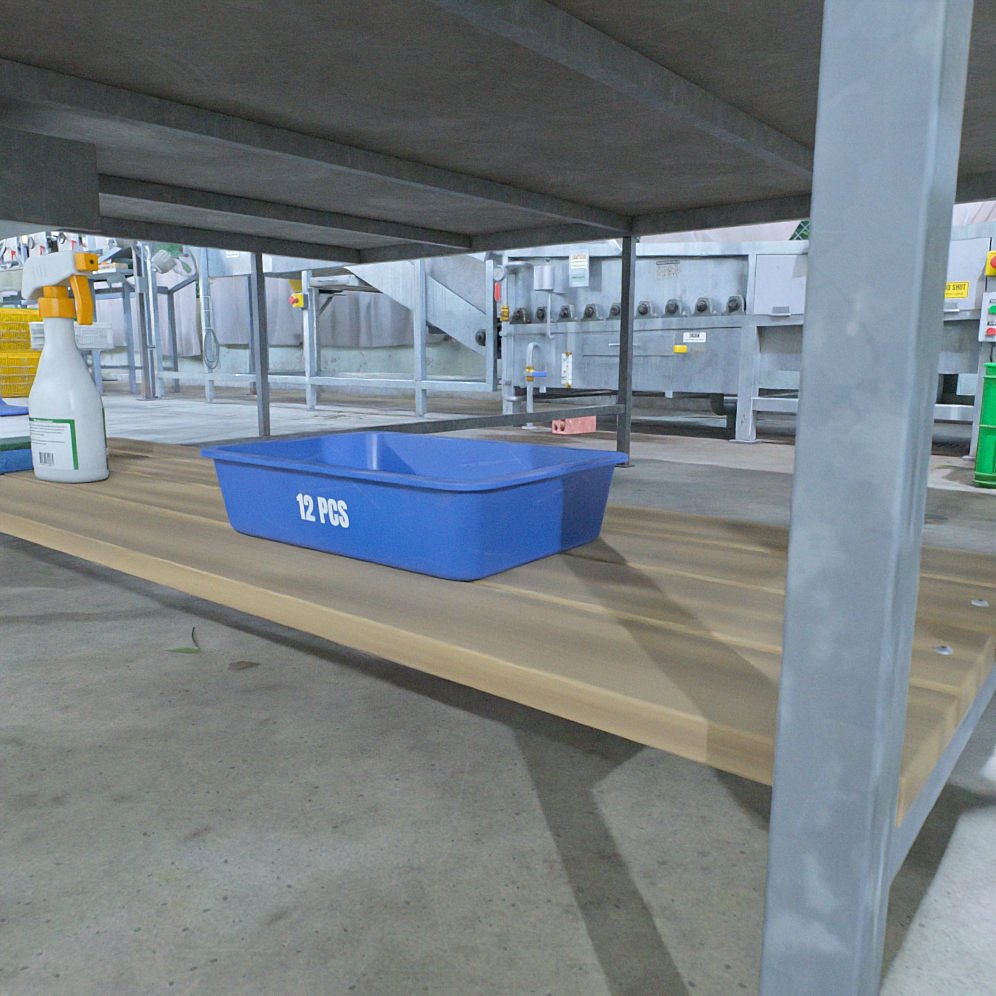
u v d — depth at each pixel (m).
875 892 0.247
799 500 0.235
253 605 0.474
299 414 4.412
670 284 3.248
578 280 3.436
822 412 0.228
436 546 0.477
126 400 5.560
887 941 0.481
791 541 0.239
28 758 0.692
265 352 2.841
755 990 0.444
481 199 1.848
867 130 0.211
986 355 2.567
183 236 2.558
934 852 0.567
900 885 0.532
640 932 0.488
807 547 0.235
